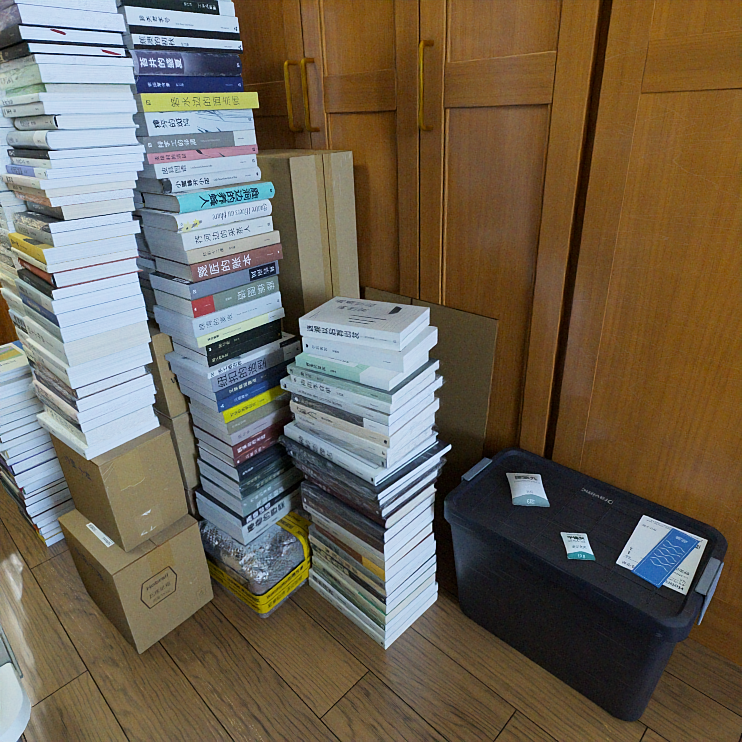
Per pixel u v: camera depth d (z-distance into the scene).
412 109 1.120
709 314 0.855
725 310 0.837
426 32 1.038
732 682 0.993
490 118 1.014
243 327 1.070
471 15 0.973
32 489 1.319
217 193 0.985
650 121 0.822
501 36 0.948
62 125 0.806
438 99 1.069
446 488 1.384
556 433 1.136
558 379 1.119
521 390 1.172
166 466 1.061
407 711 0.969
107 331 0.928
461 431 1.296
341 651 1.082
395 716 0.962
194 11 0.909
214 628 1.142
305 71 1.260
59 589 1.255
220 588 1.239
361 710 0.974
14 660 0.804
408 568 1.063
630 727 0.929
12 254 1.004
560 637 0.953
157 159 0.928
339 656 1.072
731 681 0.995
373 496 0.945
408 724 0.948
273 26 1.334
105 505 1.008
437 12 1.008
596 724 0.936
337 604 1.165
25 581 1.281
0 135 0.924
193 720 0.970
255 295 1.082
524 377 1.155
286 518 1.241
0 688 0.723
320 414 1.012
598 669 0.919
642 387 0.972
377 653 1.075
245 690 1.017
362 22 1.144
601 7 0.829
